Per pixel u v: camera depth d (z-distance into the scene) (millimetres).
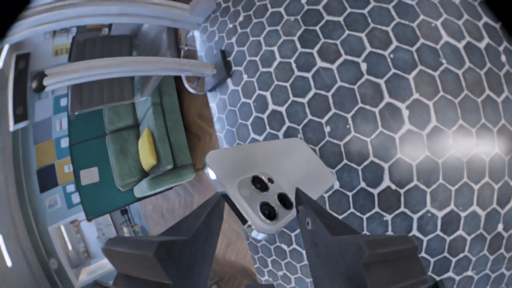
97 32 998
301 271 294
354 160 186
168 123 1347
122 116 1333
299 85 193
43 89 73
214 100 291
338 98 171
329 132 194
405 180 153
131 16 145
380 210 182
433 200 135
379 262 51
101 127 1372
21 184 1621
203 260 91
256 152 149
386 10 85
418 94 112
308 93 191
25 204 1725
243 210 108
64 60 1881
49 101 1944
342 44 139
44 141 2072
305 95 194
